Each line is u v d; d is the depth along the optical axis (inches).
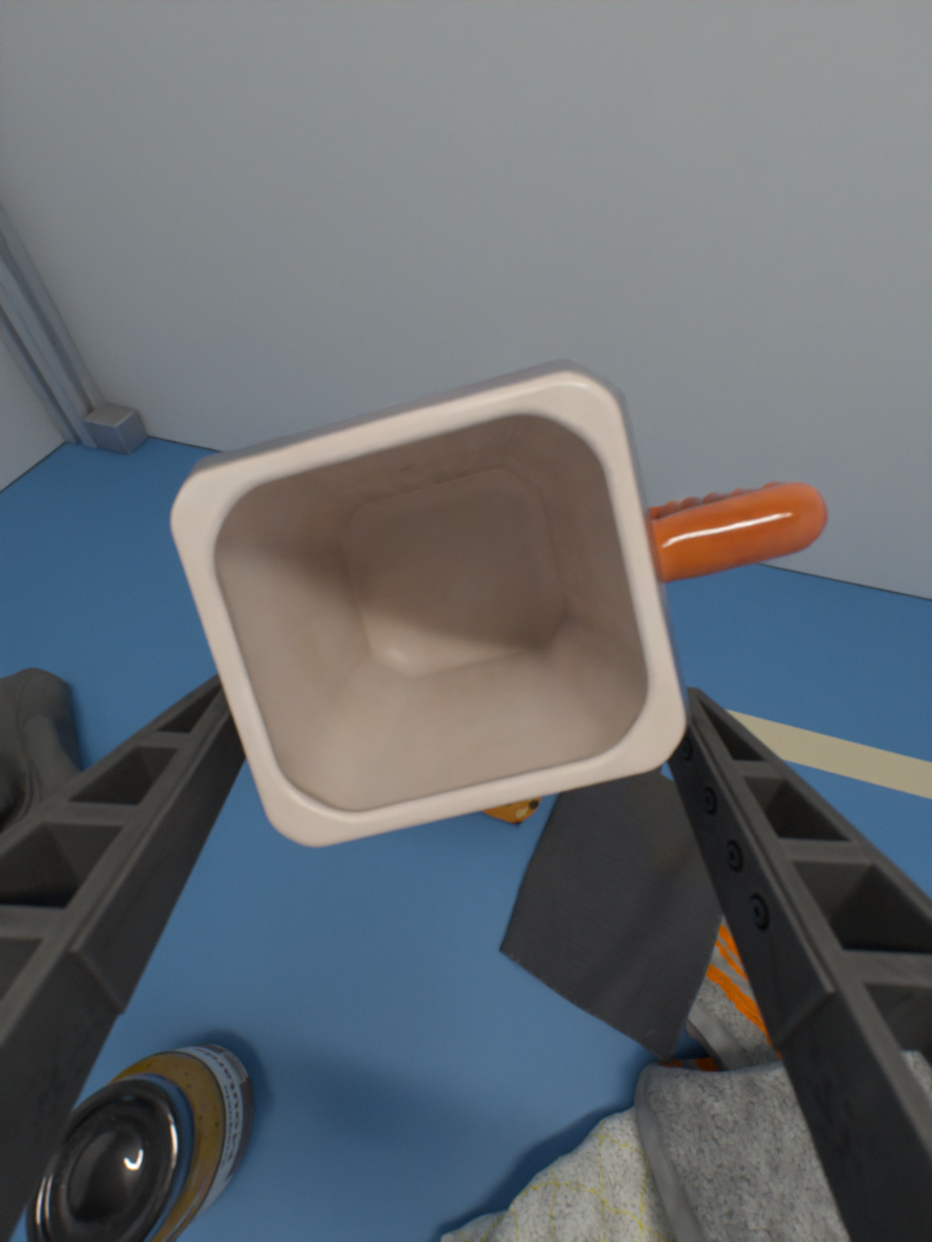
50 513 19.55
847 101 10.79
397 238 14.71
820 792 14.64
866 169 11.48
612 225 13.32
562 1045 10.78
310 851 12.79
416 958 11.56
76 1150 7.10
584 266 14.16
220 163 14.32
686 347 15.10
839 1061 2.24
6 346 19.03
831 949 2.40
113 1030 10.45
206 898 12.01
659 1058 10.34
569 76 11.47
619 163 12.38
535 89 11.75
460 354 16.84
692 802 3.67
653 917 11.92
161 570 18.16
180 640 16.39
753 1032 10.34
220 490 3.12
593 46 11.04
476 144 12.73
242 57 12.52
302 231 15.15
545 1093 10.30
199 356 19.23
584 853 13.10
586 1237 8.25
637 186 12.62
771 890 2.71
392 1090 10.17
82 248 17.11
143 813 2.91
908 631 18.71
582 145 12.29
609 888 12.51
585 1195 8.63
